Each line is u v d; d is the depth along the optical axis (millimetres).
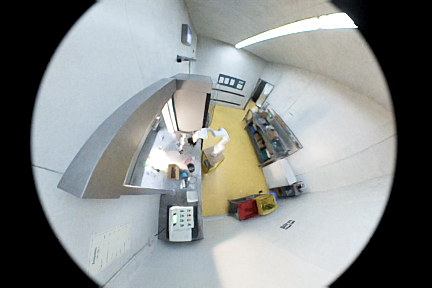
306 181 1281
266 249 337
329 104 797
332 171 755
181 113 1178
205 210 1481
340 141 657
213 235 716
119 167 205
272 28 523
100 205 142
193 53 1849
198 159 1246
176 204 781
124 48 166
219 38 1625
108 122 204
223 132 994
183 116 1235
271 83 2425
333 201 416
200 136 888
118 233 165
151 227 464
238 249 423
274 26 466
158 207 697
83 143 117
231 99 4244
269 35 656
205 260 325
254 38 978
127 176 294
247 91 3794
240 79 3225
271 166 2051
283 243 327
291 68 1469
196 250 442
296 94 1559
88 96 110
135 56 254
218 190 1829
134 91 361
